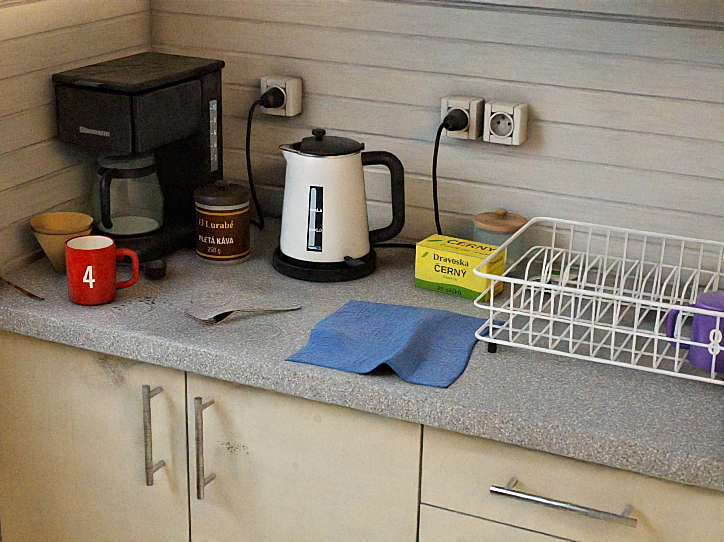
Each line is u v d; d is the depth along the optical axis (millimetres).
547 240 2296
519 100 2243
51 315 2025
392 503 1890
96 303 2065
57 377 2102
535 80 2220
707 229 2167
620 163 2198
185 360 1927
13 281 2167
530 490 1784
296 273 2199
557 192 2262
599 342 1967
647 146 2170
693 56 2094
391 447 1862
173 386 2003
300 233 2191
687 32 2087
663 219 2194
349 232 2192
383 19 2308
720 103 2099
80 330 1998
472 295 2128
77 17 2315
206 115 2328
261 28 2419
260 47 2431
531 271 2269
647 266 2231
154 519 2102
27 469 2193
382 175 2400
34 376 2123
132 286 2156
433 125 2326
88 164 2413
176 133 2250
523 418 1713
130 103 2141
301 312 2060
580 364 1886
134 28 2476
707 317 1796
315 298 2120
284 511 1981
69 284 2068
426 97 2316
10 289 2131
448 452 1823
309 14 2368
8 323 2059
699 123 2121
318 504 1949
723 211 2147
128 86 2128
